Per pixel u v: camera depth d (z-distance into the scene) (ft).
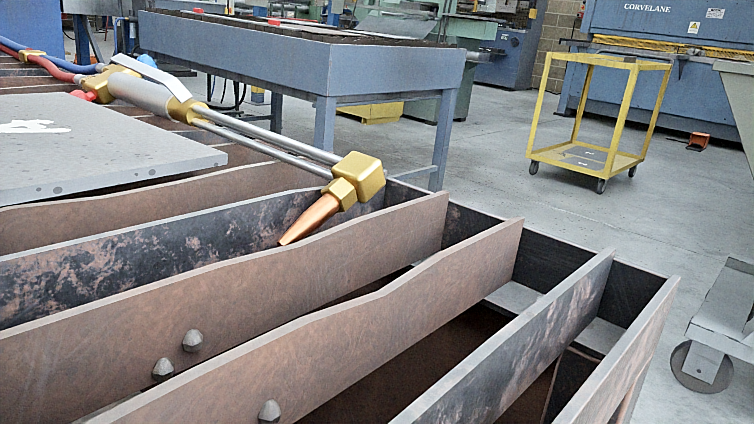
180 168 1.367
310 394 0.854
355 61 6.980
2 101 1.756
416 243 1.413
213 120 1.774
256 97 16.095
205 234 1.157
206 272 0.904
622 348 0.855
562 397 1.213
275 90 7.609
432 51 8.209
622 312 1.227
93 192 1.398
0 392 0.703
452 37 15.406
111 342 0.806
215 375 0.678
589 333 1.197
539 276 1.346
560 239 1.292
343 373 0.910
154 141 1.503
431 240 1.470
